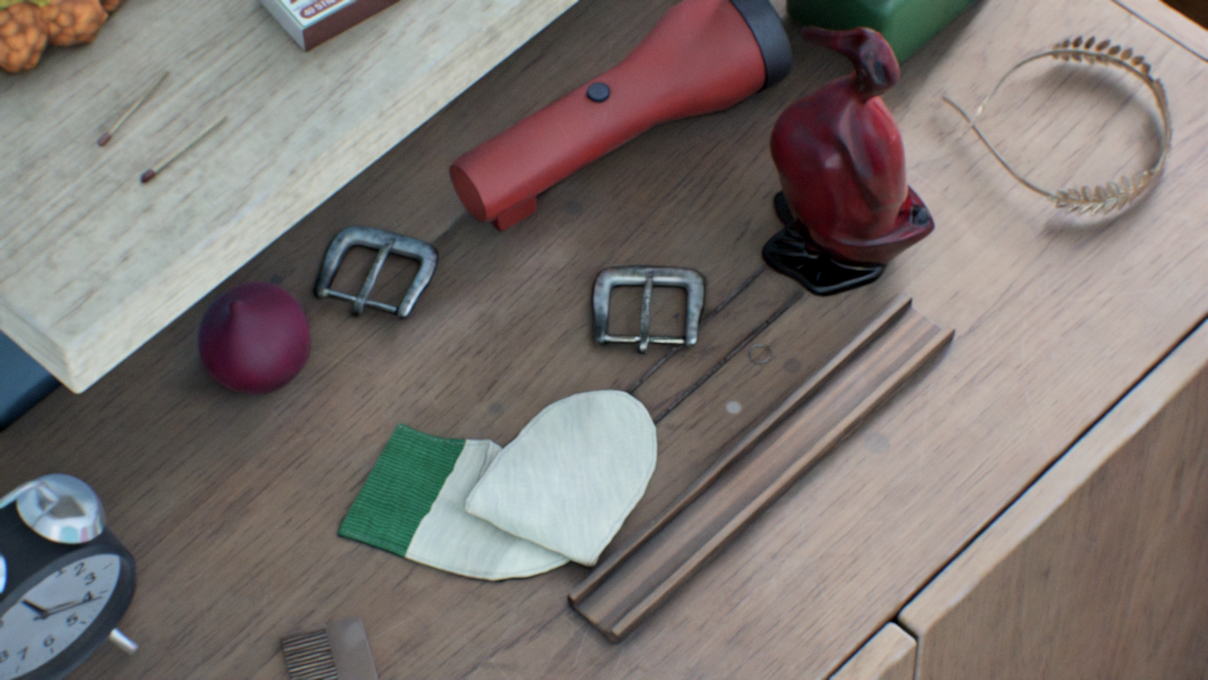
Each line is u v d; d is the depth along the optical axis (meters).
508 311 1.687
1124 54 1.756
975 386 1.651
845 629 1.570
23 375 1.656
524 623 1.576
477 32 1.297
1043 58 1.778
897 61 1.765
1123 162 1.734
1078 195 1.702
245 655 1.570
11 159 1.263
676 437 1.638
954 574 1.590
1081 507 1.642
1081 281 1.689
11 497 1.444
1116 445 1.632
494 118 1.763
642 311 1.676
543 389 1.657
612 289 1.693
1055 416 1.639
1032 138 1.745
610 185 1.734
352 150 1.277
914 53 1.783
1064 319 1.675
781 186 1.659
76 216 1.246
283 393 1.660
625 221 1.719
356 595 1.588
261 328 1.625
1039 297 1.683
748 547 1.598
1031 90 1.765
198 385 1.664
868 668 1.560
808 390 1.640
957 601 1.582
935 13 1.766
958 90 1.766
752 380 1.657
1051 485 1.619
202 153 1.263
